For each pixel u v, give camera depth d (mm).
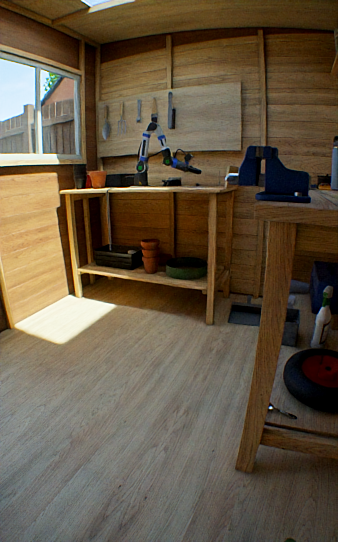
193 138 2052
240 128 1891
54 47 1759
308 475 775
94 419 1084
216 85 1862
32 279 1963
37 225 1954
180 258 2189
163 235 2444
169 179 2104
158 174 2255
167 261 2109
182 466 869
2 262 1709
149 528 647
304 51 1577
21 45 1503
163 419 1092
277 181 644
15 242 1791
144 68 2083
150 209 2427
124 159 2396
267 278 630
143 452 931
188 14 1588
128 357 1520
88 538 604
